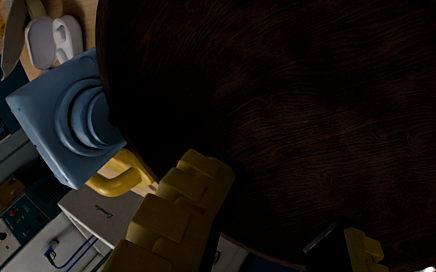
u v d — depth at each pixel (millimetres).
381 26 110
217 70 188
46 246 1742
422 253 124
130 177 319
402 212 145
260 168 220
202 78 194
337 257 73
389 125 144
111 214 1649
